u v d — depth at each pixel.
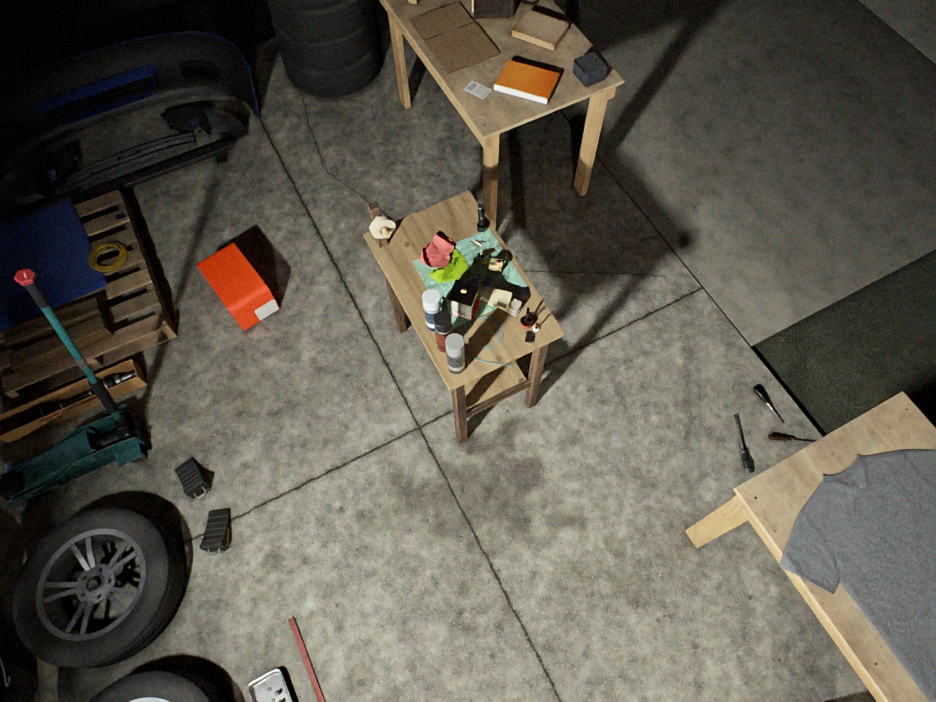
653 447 3.068
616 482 2.994
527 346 2.437
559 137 3.948
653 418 3.133
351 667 2.658
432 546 2.871
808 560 2.062
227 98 4.115
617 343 3.316
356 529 2.907
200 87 4.109
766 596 2.769
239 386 3.223
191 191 3.780
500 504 2.952
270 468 3.035
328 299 3.445
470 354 2.421
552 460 3.043
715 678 2.631
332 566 2.836
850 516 2.123
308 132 3.981
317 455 3.062
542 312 2.503
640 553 2.852
